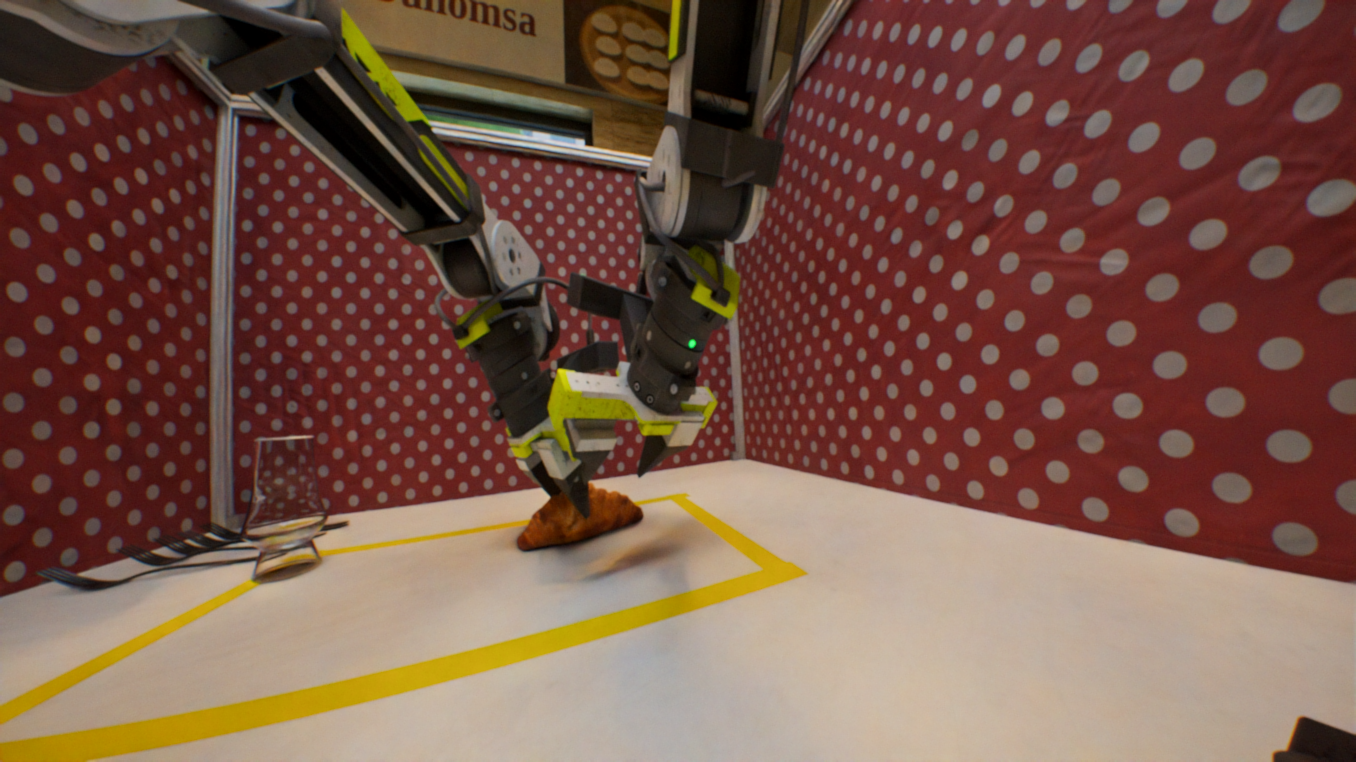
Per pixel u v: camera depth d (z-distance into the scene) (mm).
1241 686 129
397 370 644
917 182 427
